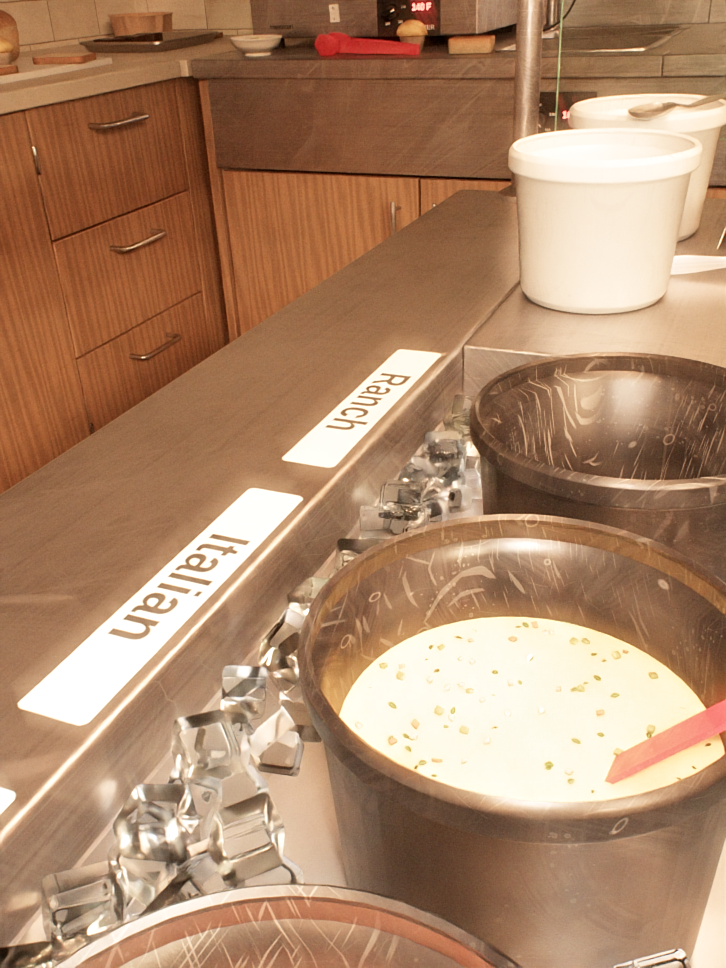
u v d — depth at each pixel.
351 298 0.735
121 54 2.373
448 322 0.677
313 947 0.253
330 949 0.252
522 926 0.303
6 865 0.293
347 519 0.500
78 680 0.351
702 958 0.371
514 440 0.564
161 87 2.165
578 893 0.293
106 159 2.031
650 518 0.442
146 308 2.235
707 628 0.364
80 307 2.026
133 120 2.019
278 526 0.441
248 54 2.186
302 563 0.456
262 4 2.265
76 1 2.724
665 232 0.654
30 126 1.823
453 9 2.100
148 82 2.089
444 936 0.240
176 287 2.333
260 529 0.439
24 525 0.453
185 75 2.193
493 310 0.698
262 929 0.254
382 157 2.121
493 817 0.273
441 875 0.303
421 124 2.054
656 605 0.388
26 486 0.487
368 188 2.167
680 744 0.316
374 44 2.060
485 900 0.301
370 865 0.332
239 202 2.316
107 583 0.406
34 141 1.837
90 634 0.376
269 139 2.210
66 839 0.319
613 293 0.664
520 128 0.966
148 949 0.248
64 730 0.329
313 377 0.598
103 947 0.239
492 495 0.499
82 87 1.905
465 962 0.239
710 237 0.837
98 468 0.501
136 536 0.439
